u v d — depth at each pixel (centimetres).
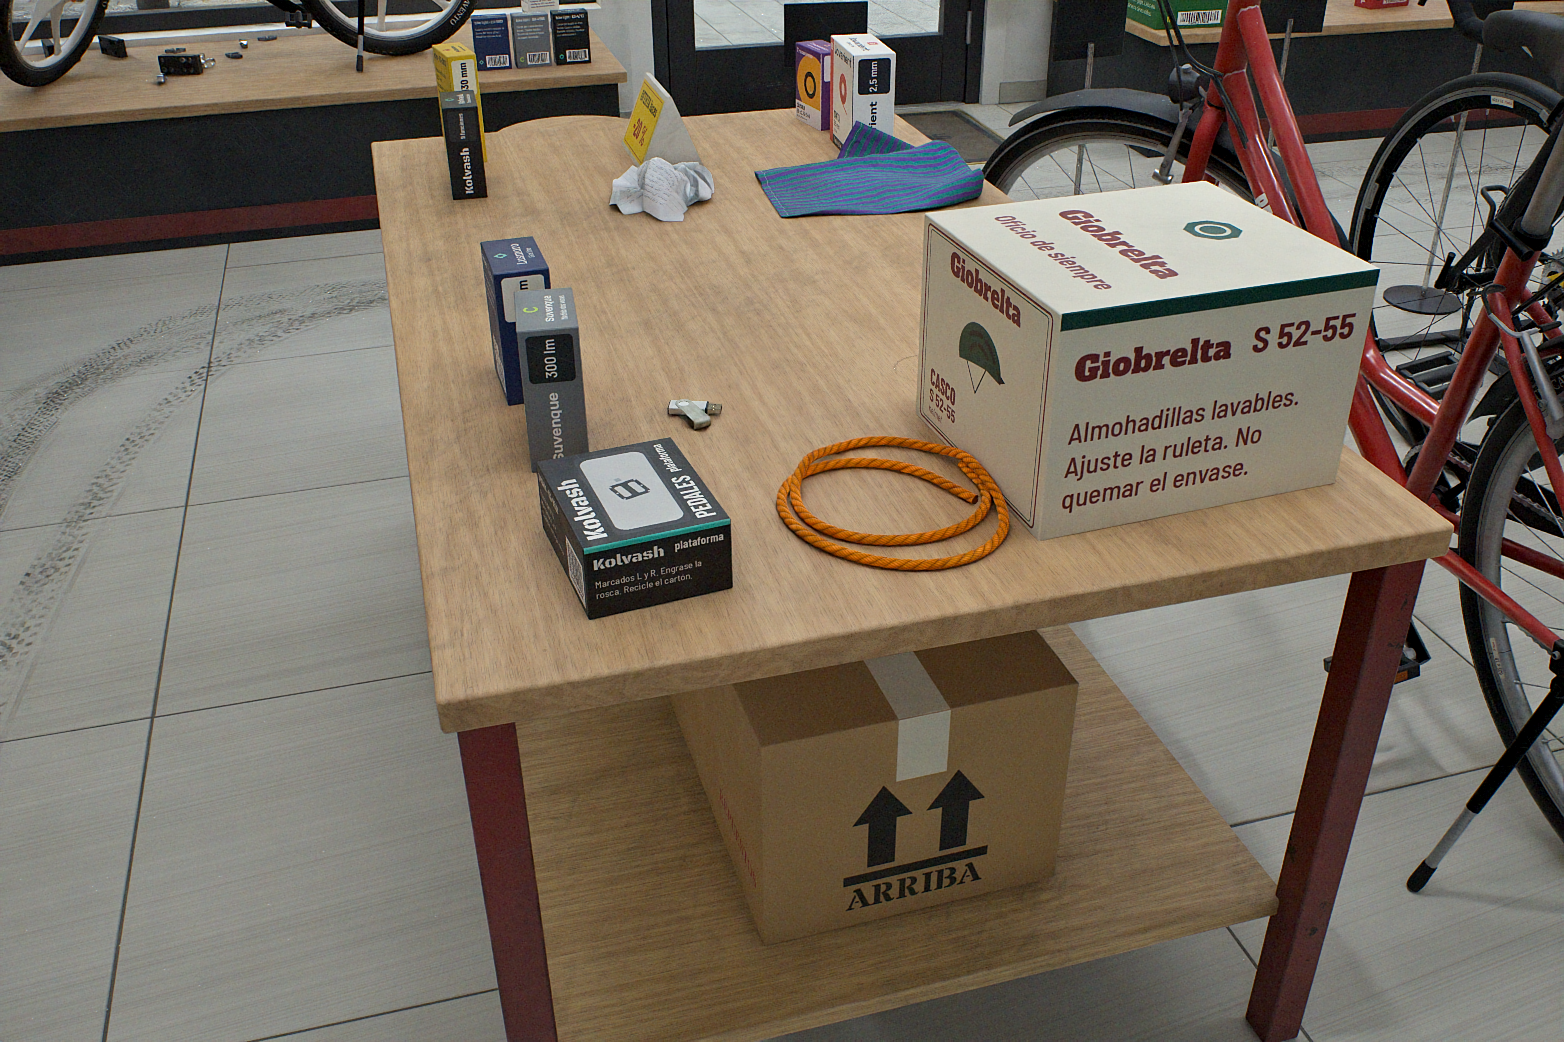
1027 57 465.3
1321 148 424.8
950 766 127.6
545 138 209.7
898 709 124.1
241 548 227.9
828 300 153.6
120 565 223.5
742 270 161.6
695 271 161.4
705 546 101.8
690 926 134.1
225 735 187.0
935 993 128.6
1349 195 385.2
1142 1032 145.0
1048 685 127.0
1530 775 167.9
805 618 101.2
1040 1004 148.2
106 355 294.9
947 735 125.6
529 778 152.4
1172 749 183.9
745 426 127.4
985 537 110.7
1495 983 150.1
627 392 133.7
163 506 239.7
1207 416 109.7
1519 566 221.8
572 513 102.2
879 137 195.9
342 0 407.8
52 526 234.0
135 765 181.6
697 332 146.1
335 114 346.3
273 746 185.0
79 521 235.4
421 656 202.4
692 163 189.2
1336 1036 144.5
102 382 283.1
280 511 238.1
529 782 151.9
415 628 208.4
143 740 186.0
